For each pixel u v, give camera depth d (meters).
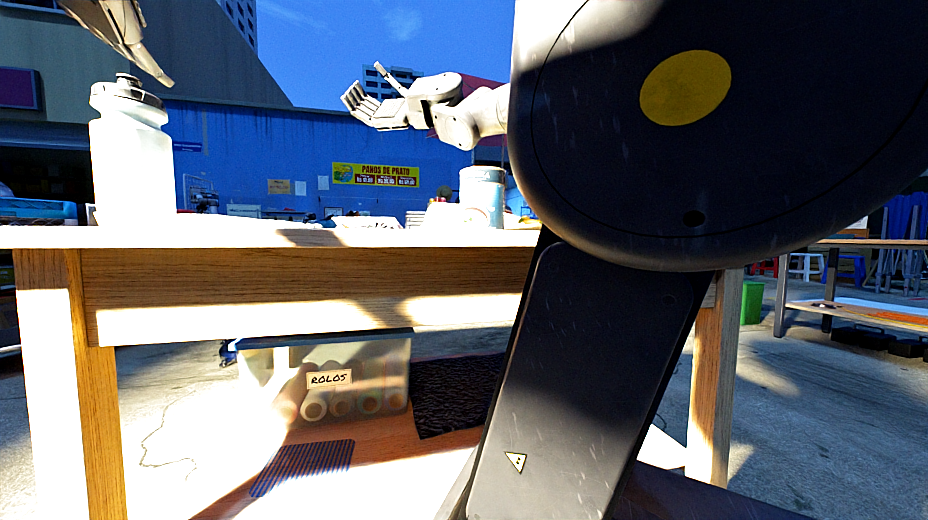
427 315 0.442
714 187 0.112
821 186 0.098
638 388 0.174
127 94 0.347
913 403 1.207
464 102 0.507
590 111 0.132
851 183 0.095
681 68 0.115
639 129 0.123
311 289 0.402
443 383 0.934
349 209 6.065
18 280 0.321
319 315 0.407
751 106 0.106
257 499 0.528
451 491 0.380
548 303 0.198
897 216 3.418
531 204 0.152
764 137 0.104
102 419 0.368
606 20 0.127
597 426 0.187
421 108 0.565
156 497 0.759
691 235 0.116
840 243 1.702
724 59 0.108
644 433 0.180
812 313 2.625
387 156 6.157
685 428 1.042
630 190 0.126
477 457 0.242
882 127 0.091
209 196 3.392
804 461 0.892
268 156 5.664
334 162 5.933
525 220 0.660
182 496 0.533
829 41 0.095
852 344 1.869
